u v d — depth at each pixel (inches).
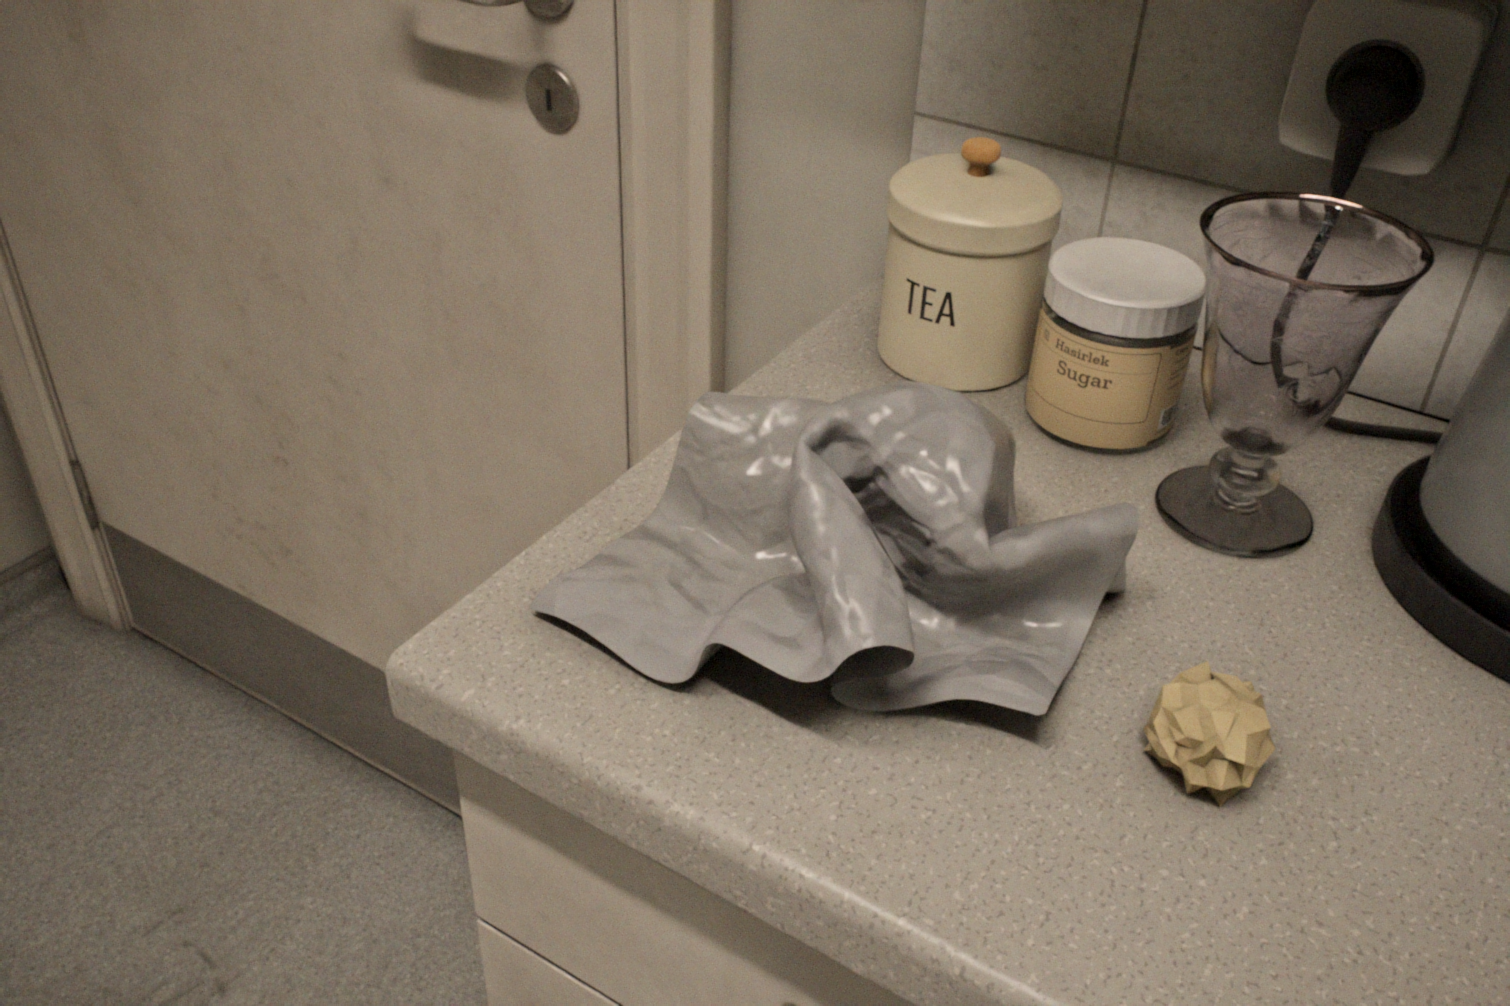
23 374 65.98
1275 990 17.80
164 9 47.26
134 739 68.42
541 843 24.12
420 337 48.39
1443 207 27.63
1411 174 26.35
